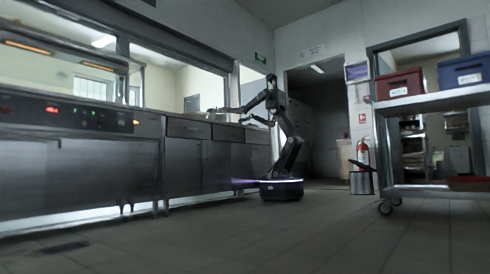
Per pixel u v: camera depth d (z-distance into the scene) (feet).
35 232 5.804
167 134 7.246
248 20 14.026
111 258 3.844
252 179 10.094
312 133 26.755
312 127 26.895
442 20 10.772
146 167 6.760
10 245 4.798
